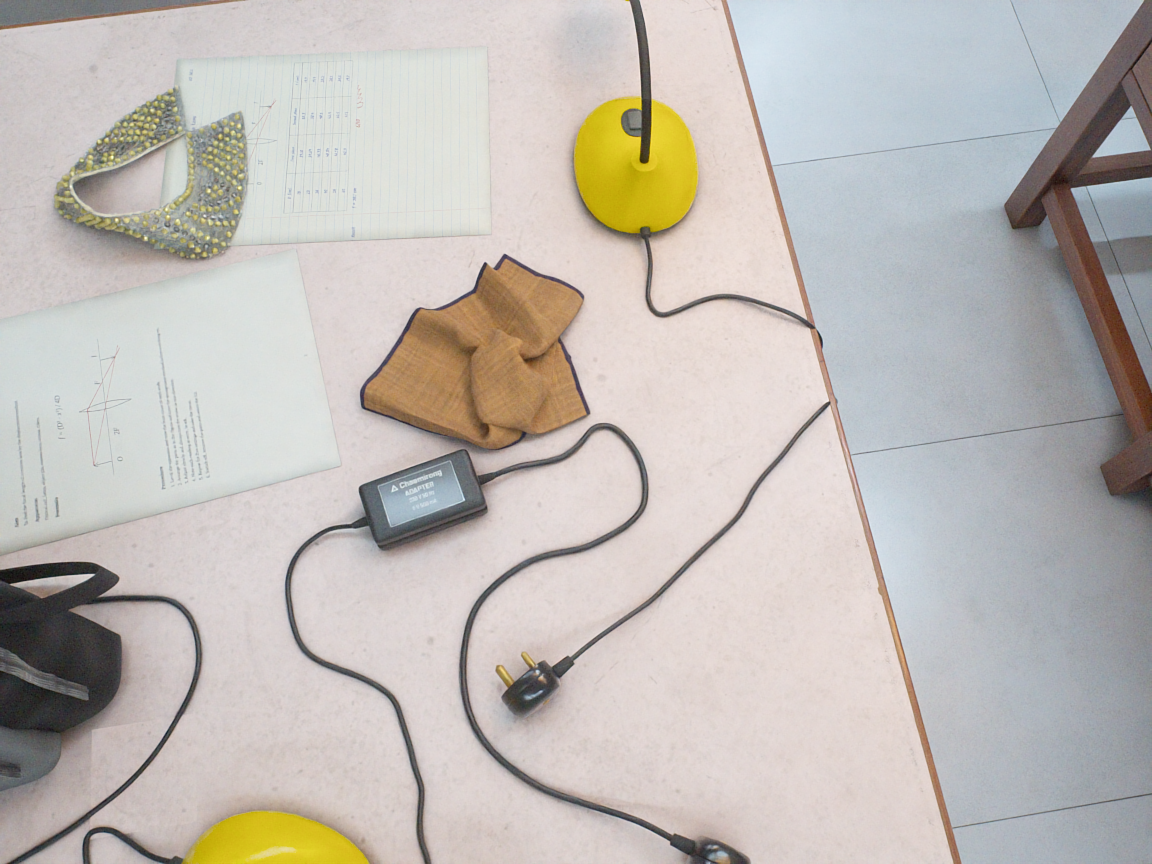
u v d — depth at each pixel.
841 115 2.035
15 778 0.671
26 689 0.641
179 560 0.803
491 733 0.754
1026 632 1.653
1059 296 1.882
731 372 0.862
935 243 1.925
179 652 0.776
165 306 0.886
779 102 2.047
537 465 0.827
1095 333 1.733
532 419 0.840
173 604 0.786
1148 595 1.675
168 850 0.724
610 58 0.987
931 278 1.897
